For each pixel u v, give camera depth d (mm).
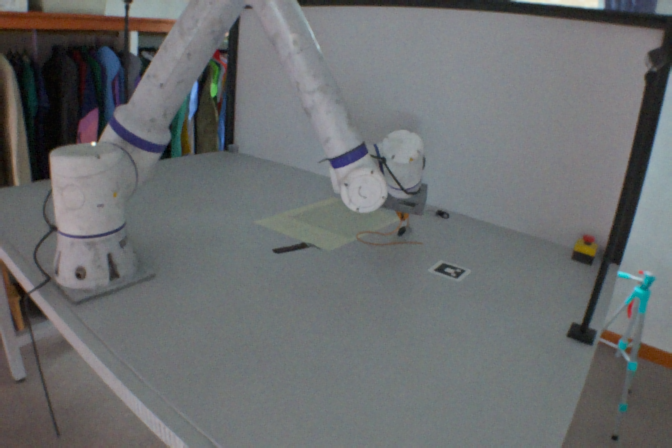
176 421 623
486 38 1470
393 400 711
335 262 1194
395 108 1755
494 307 1027
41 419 1548
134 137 1018
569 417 679
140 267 1041
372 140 1854
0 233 1161
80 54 1920
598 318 999
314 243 1301
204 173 1922
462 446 619
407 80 1696
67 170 844
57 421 1555
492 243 1421
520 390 745
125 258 973
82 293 899
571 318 995
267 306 957
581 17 1229
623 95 1242
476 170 1608
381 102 1788
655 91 1150
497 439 633
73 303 876
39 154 1849
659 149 2043
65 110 1847
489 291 1102
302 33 869
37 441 1446
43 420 1545
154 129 1044
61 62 1882
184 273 1059
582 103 1326
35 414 1565
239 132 2337
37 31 1802
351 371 775
